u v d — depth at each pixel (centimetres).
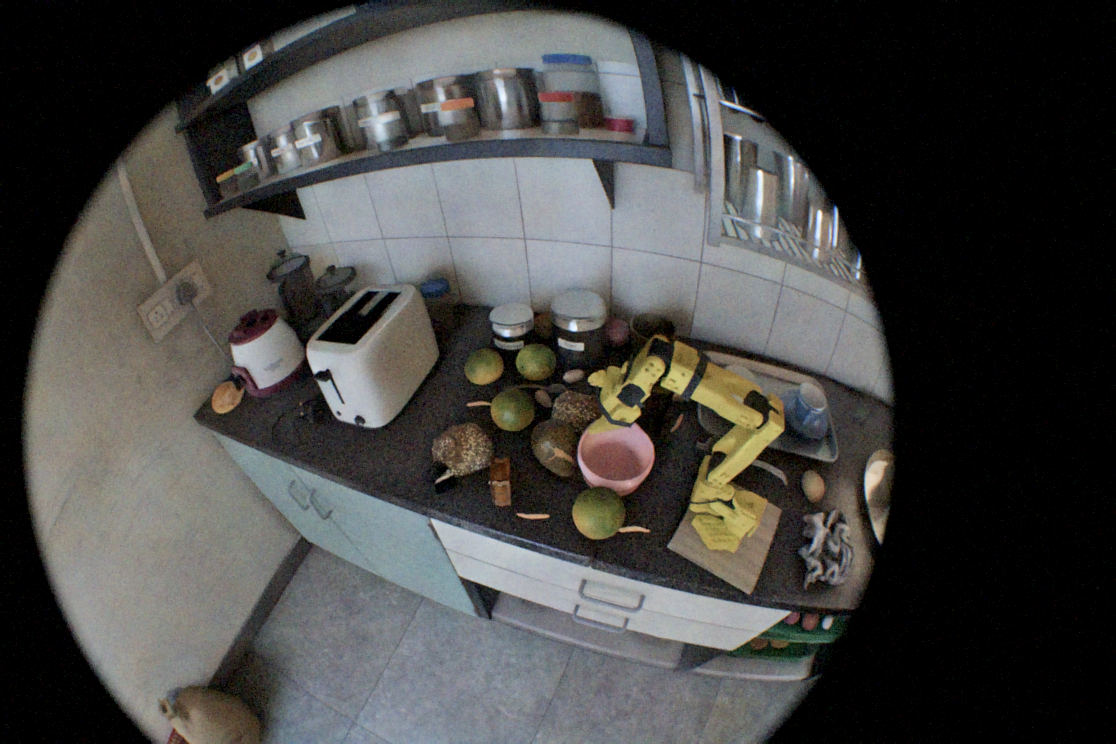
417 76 61.9
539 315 91.8
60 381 58.6
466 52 54.3
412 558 100.6
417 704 113.3
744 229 41.0
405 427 81.4
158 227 74.4
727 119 42.3
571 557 58.4
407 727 107.9
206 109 56.0
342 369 70.8
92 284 61.2
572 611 81.5
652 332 79.6
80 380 65.0
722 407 37.8
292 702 116.6
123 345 76.0
